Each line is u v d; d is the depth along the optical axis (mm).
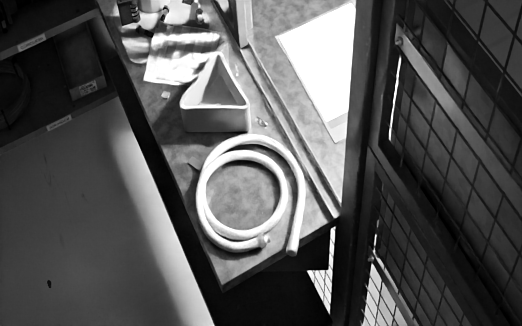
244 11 1720
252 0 1882
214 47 1795
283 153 1607
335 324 1840
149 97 1729
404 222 1357
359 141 1298
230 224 1538
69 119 2869
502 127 958
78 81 2936
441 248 1159
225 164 1618
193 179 1601
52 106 2879
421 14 1056
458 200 1074
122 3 1801
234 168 1612
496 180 951
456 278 1144
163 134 1670
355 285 1628
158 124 1685
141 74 1768
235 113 1619
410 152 1237
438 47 1042
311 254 1670
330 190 1571
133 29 1842
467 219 1128
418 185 1189
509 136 950
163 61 1779
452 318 1297
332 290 1812
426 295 1372
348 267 1593
